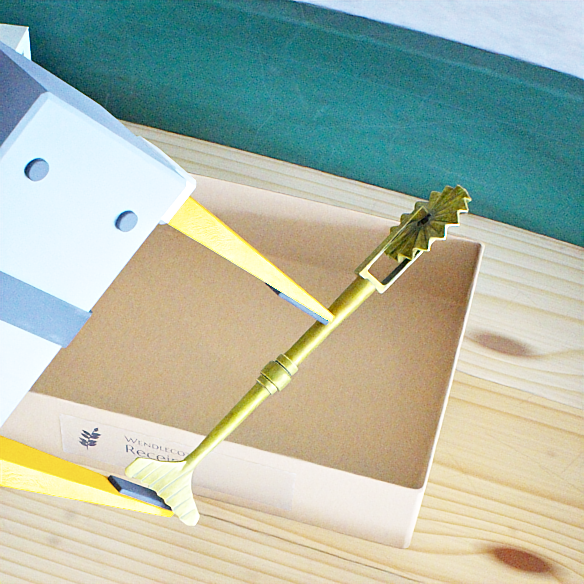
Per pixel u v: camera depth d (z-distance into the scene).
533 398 0.626
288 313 0.645
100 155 0.344
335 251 0.646
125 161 0.350
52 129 0.330
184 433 0.557
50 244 0.355
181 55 0.658
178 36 0.648
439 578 0.576
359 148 0.671
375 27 0.616
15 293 0.357
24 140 0.327
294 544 0.583
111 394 0.618
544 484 0.602
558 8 0.579
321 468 0.550
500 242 0.675
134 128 0.709
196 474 0.579
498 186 0.660
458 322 0.645
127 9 0.644
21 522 0.585
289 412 0.616
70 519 0.586
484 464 0.606
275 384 0.481
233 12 0.625
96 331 0.636
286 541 0.584
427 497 0.597
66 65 0.688
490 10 0.593
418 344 0.638
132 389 0.620
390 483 0.546
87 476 0.468
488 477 0.603
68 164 0.340
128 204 0.361
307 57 0.633
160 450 0.572
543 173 0.642
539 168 0.640
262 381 0.482
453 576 0.577
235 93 0.668
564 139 0.620
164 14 0.639
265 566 0.577
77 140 0.337
